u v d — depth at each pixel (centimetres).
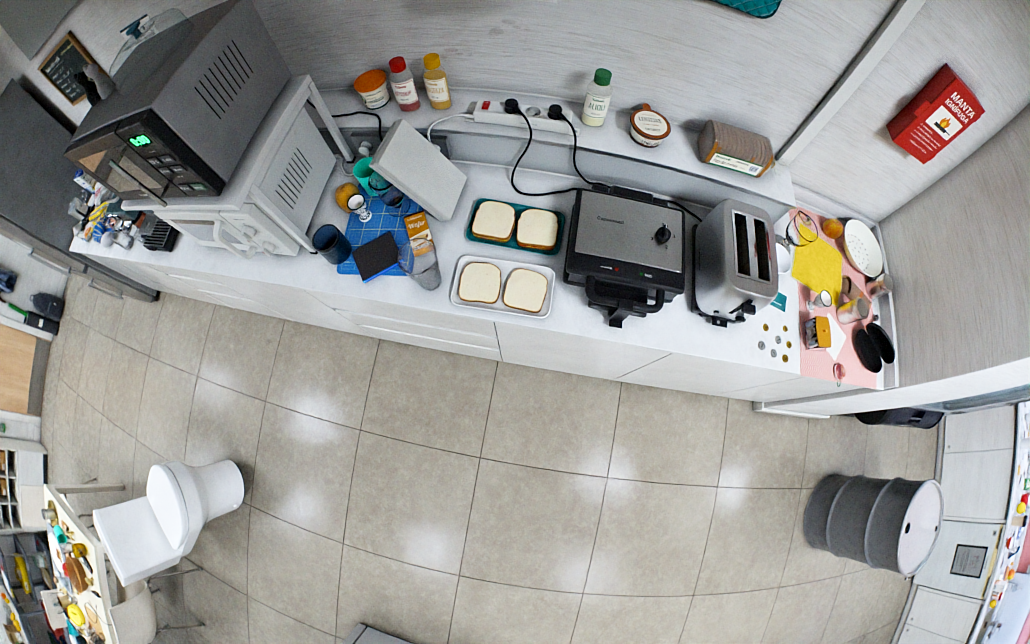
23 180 56.5
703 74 71.7
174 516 108.0
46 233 82.8
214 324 181.9
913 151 55.3
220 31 41.0
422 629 145.6
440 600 150.0
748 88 70.6
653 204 87.9
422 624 146.3
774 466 164.2
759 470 164.0
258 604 143.4
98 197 95.2
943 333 62.8
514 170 97.7
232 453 164.6
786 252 90.7
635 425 170.8
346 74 88.9
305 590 148.0
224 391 172.6
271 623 140.8
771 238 77.0
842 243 98.6
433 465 166.3
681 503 161.3
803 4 42.1
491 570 154.4
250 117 59.7
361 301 105.3
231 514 156.1
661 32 63.9
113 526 91.6
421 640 143.8
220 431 167.2
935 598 100.5
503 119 86.8
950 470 137.2
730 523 157.8
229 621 138.0
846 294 92.6
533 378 176.1
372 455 166.9
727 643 139.7
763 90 69.3
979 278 48.1
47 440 153.7
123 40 51.2
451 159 102.4
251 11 45.5
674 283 82.9
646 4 57.7
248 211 70.7
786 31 50.7
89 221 104.4
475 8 66.4
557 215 97.6
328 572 151.5
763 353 89.6
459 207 99.0
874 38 38.5
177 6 49.3
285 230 86.3
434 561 155.1
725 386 136.1
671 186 95.3
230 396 172.1
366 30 73.1
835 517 132.0
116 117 34.7
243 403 171.4
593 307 89.3
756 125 81.2
